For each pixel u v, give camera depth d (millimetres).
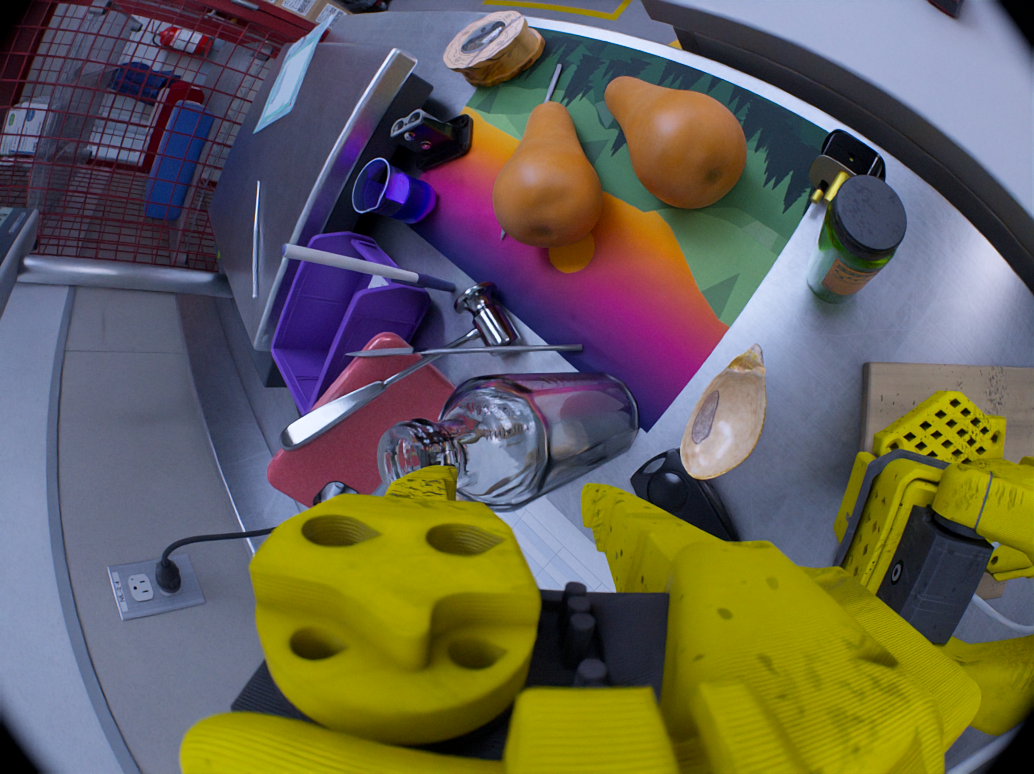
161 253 775
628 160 244
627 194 246
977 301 121
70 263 276
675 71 220
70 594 203
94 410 388
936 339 141
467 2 1500
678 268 230
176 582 309
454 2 1552
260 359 434
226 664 293
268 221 369
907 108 122
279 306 366
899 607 62
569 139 228
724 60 231
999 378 105
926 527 64
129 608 254
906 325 153
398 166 371
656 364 239
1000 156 82
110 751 113
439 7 1613
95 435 366
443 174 335
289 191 344
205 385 530
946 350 137
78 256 490
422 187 319
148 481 392
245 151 455
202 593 340
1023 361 99
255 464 489
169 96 689
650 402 241
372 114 298
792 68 182
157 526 359
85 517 282
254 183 411
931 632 51
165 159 553
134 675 203
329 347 414
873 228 96
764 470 203
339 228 371
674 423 233
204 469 475
